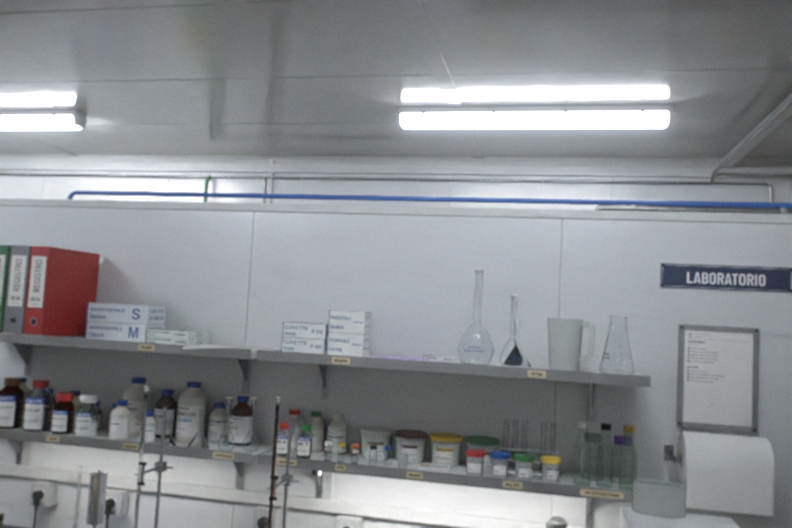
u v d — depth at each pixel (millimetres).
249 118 4376
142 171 5702
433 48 3057
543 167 5015
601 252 2373
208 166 5547
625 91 3500
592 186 4974
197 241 2677
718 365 2261
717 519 1957
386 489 2452
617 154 4797
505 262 2435
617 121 3733
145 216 2731
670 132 4190
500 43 2976
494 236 2450
